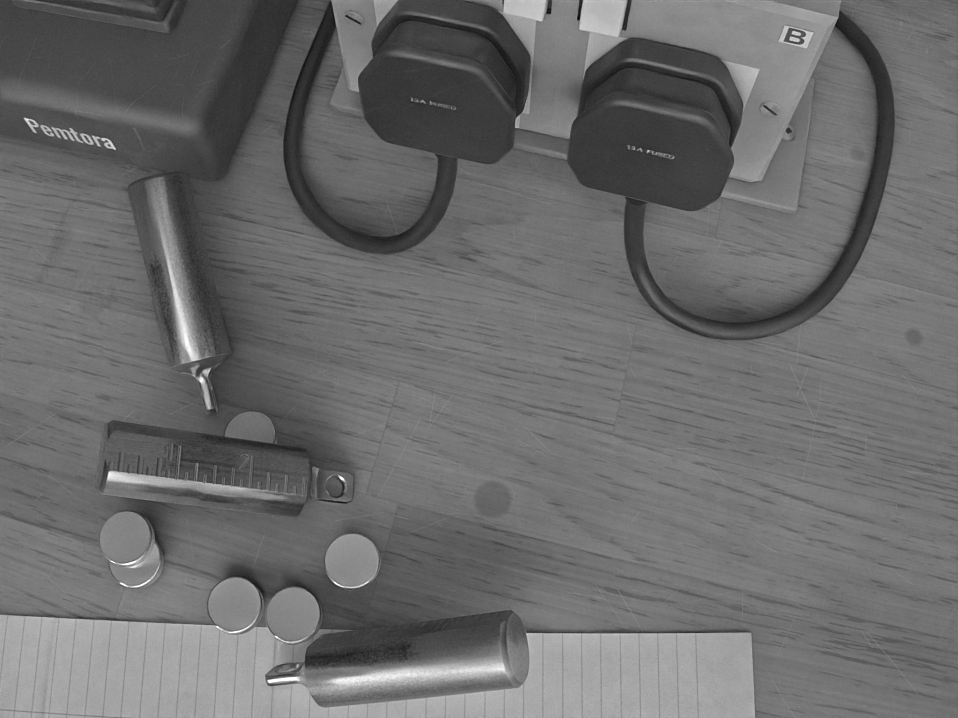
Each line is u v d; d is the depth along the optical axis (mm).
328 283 407
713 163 296
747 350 395
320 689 332
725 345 396
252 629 362
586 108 302
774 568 367
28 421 390
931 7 451
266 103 437
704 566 367
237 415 384
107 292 408
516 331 399
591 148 306
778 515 373
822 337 397
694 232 413
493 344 398
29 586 368
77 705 353
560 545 371
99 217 419
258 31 408
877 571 365
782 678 353
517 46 302
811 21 263
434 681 320
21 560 371
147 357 398
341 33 324
